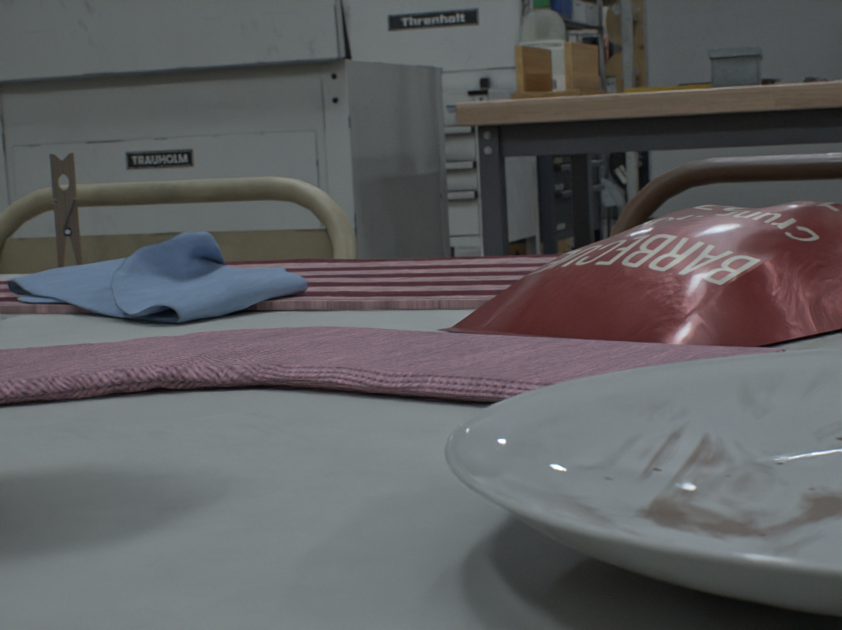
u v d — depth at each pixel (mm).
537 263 855
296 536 300
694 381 356
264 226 2965
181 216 3020
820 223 579
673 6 4840
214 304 687
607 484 290
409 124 3187
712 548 247
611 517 264
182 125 2998
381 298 705
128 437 413
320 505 325
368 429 408
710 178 1291
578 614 243
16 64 3061
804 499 285
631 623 237
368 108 2979
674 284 543
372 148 2996
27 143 3115
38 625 251
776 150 4792
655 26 4866
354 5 5807
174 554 291
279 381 481
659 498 285
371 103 2993
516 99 2766
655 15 4862
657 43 4870
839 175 1246
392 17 5760
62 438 416
